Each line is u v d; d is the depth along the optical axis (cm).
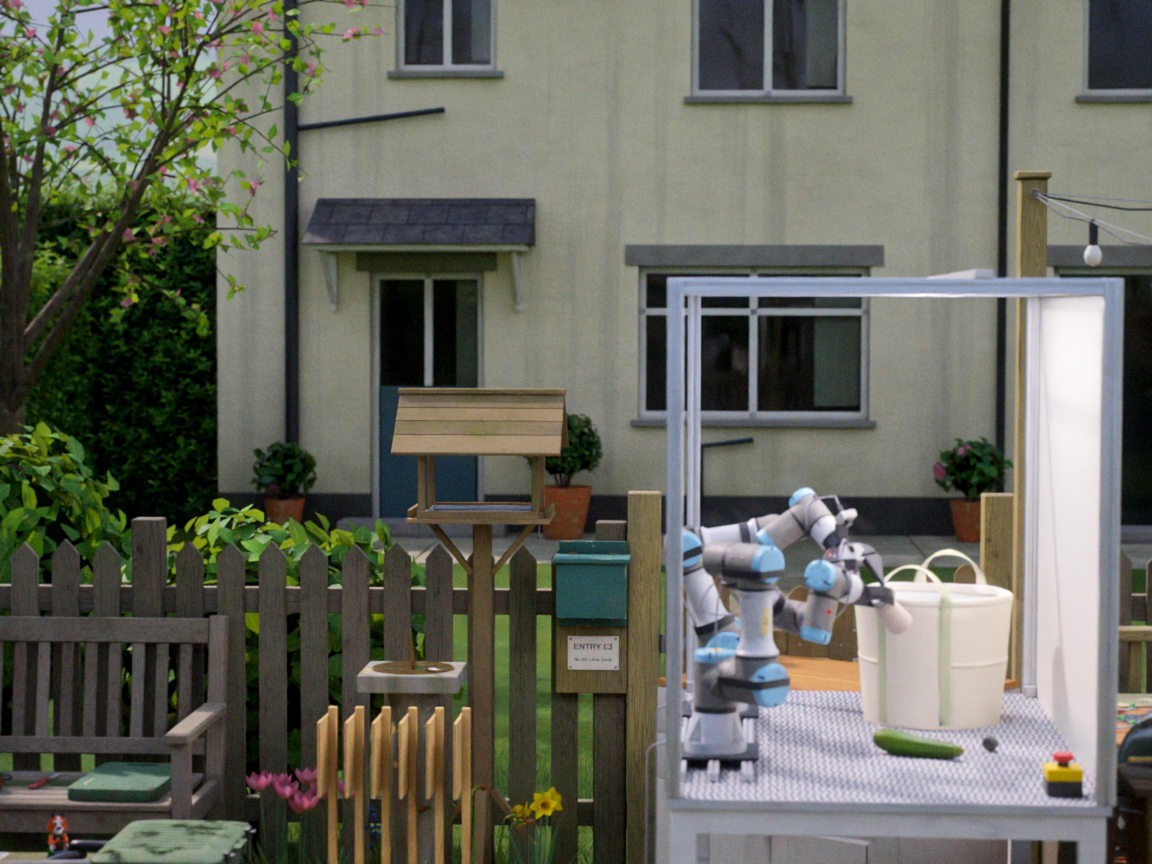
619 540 734.7
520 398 710.0
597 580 717.1
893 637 556.2
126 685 807.3
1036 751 529.7
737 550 504.7
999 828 474.7
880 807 475.2
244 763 746.1
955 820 475.2
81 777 723.8
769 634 503.7
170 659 789.9
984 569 726.3
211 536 804.9
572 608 717.9
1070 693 537.0
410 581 740.6
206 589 746.1
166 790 701.1
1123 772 535.0
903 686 556.3
